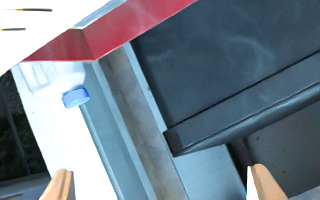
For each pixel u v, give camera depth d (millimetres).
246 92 926
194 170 1276
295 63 973
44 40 369
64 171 127
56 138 1291
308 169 1178
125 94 953
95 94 1318
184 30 967
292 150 1190
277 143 1201
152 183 914
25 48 376
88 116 1269
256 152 1220
